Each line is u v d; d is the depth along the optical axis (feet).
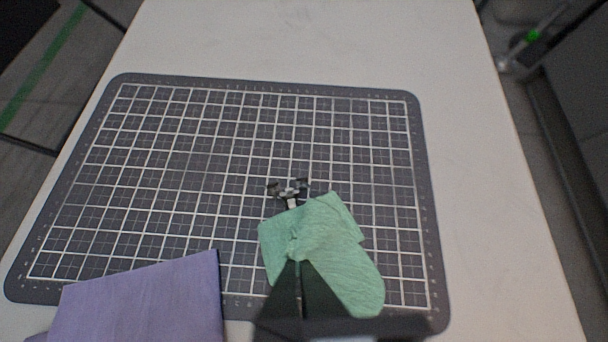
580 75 3.227
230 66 1.103
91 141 0.922
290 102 1.012
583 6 4.558
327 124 0.969
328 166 0.894
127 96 1.012
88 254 0.758
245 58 1.124
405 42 1.184
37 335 0.653
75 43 4.515
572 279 2.981
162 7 1.265
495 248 0.793
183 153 0.907
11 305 0.707
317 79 1.078
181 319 0.650
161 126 0.954
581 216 3.267
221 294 0.718
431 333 0.274
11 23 1.690
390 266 0.756
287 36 1.189
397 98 1.029
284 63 1.115
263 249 0.730
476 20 1.259
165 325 0.642
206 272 0.719
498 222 0.828
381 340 0.276
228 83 1.049
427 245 0.784
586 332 2.756
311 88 1.044
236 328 0.692
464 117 1.006
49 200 0.826
